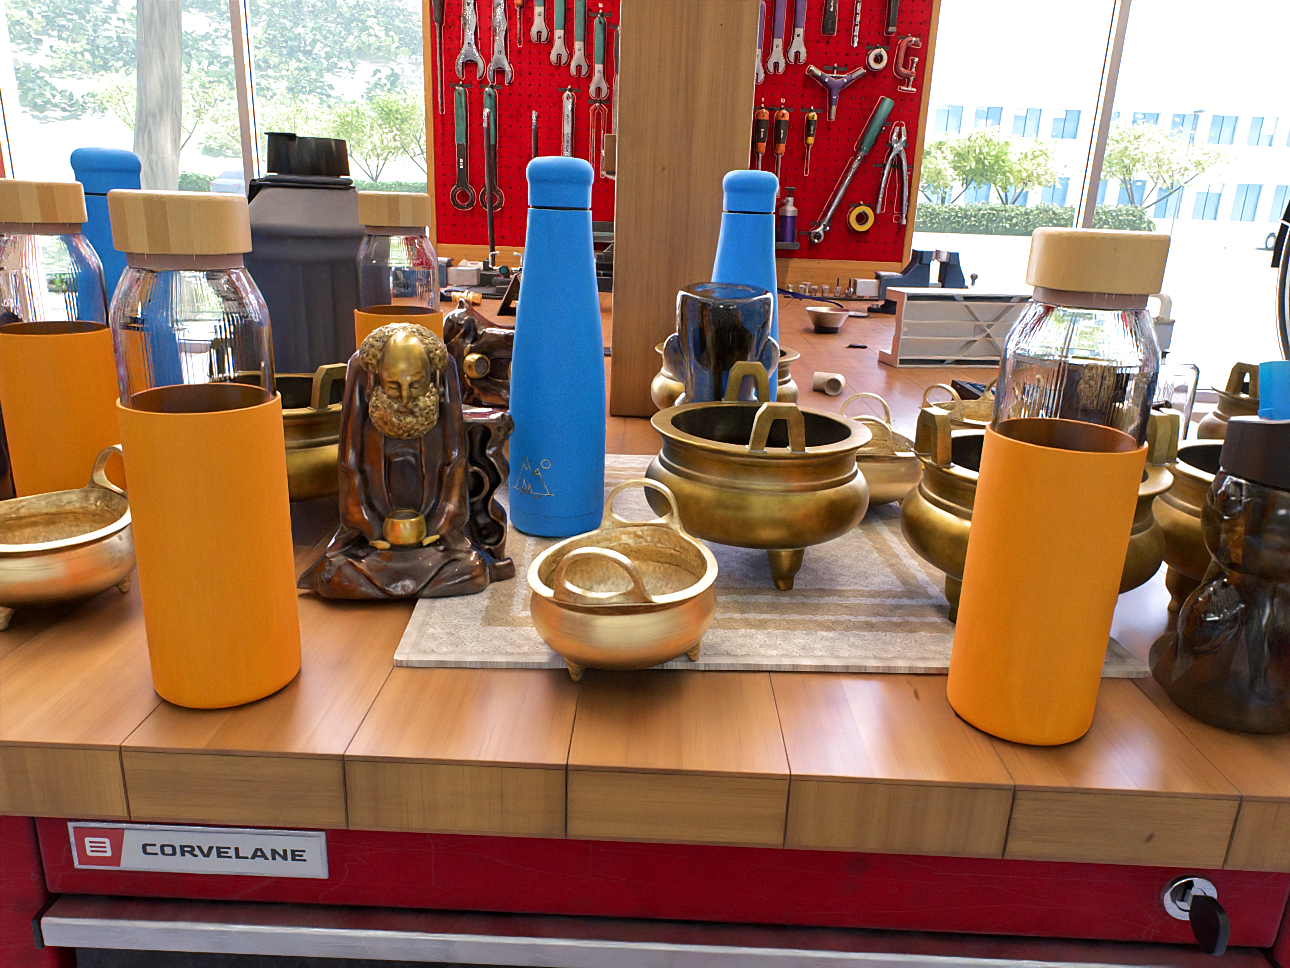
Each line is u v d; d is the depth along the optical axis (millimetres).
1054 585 421
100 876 470
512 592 585
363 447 566
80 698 457
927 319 1467
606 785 423
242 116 2705
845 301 2390
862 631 551
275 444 440
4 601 508
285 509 455
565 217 621
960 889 463
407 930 463
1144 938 470
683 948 460
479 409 627
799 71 2404
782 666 509
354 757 422
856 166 2436
